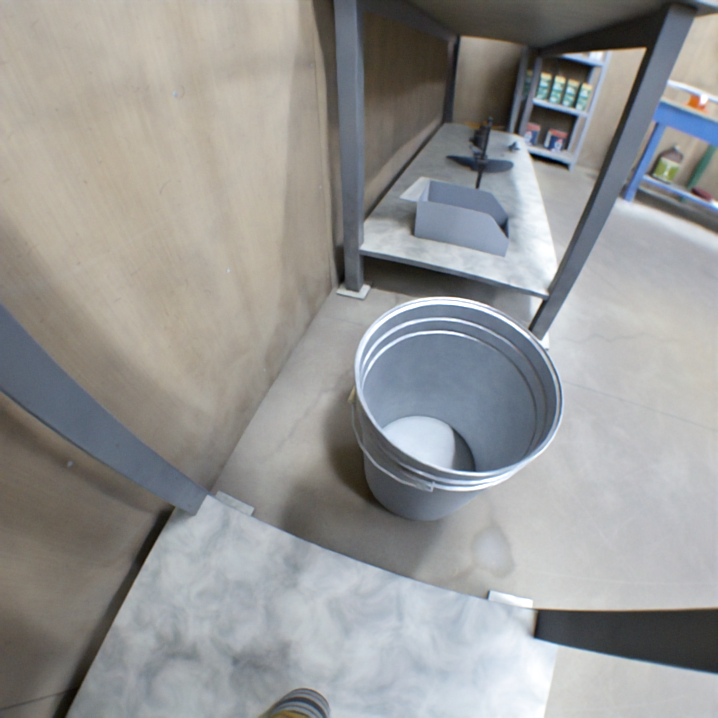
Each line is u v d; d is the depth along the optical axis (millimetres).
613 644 216
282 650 363
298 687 331
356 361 437
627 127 432
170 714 291
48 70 170
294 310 867
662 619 178
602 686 393
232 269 563
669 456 683
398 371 630
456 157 1348
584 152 2192
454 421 753
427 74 1457
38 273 241
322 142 707
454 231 925
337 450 749
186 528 470
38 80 167
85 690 291
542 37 1019
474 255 928
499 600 525
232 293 586
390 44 859
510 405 551
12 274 215
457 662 347
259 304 690
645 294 1127
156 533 518
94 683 300
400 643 369
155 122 303
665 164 1557
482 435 670
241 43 357
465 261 906
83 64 194
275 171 580
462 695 317
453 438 756
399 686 332
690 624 150
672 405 783
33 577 273
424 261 902
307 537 627
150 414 458
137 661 332
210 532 468
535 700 300
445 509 533
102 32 192
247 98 426
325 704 305
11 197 191
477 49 1901
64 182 234
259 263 641
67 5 152
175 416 519
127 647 343
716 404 773
